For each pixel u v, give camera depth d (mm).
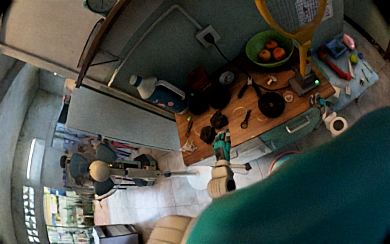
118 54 487
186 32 479
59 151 2636
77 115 754
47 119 2537
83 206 4462
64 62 390
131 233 1789
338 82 461
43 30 195
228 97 603
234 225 50
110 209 3114
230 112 592
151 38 469
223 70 674
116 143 2298
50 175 2130
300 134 751
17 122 1361
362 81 313
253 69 558
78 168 625
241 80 589
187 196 1550
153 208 1895
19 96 1229
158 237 110
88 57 289
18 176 1187
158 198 1872
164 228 119
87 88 603
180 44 529
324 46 519
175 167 1798
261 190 63
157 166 2054
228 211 63
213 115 629
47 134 2426
